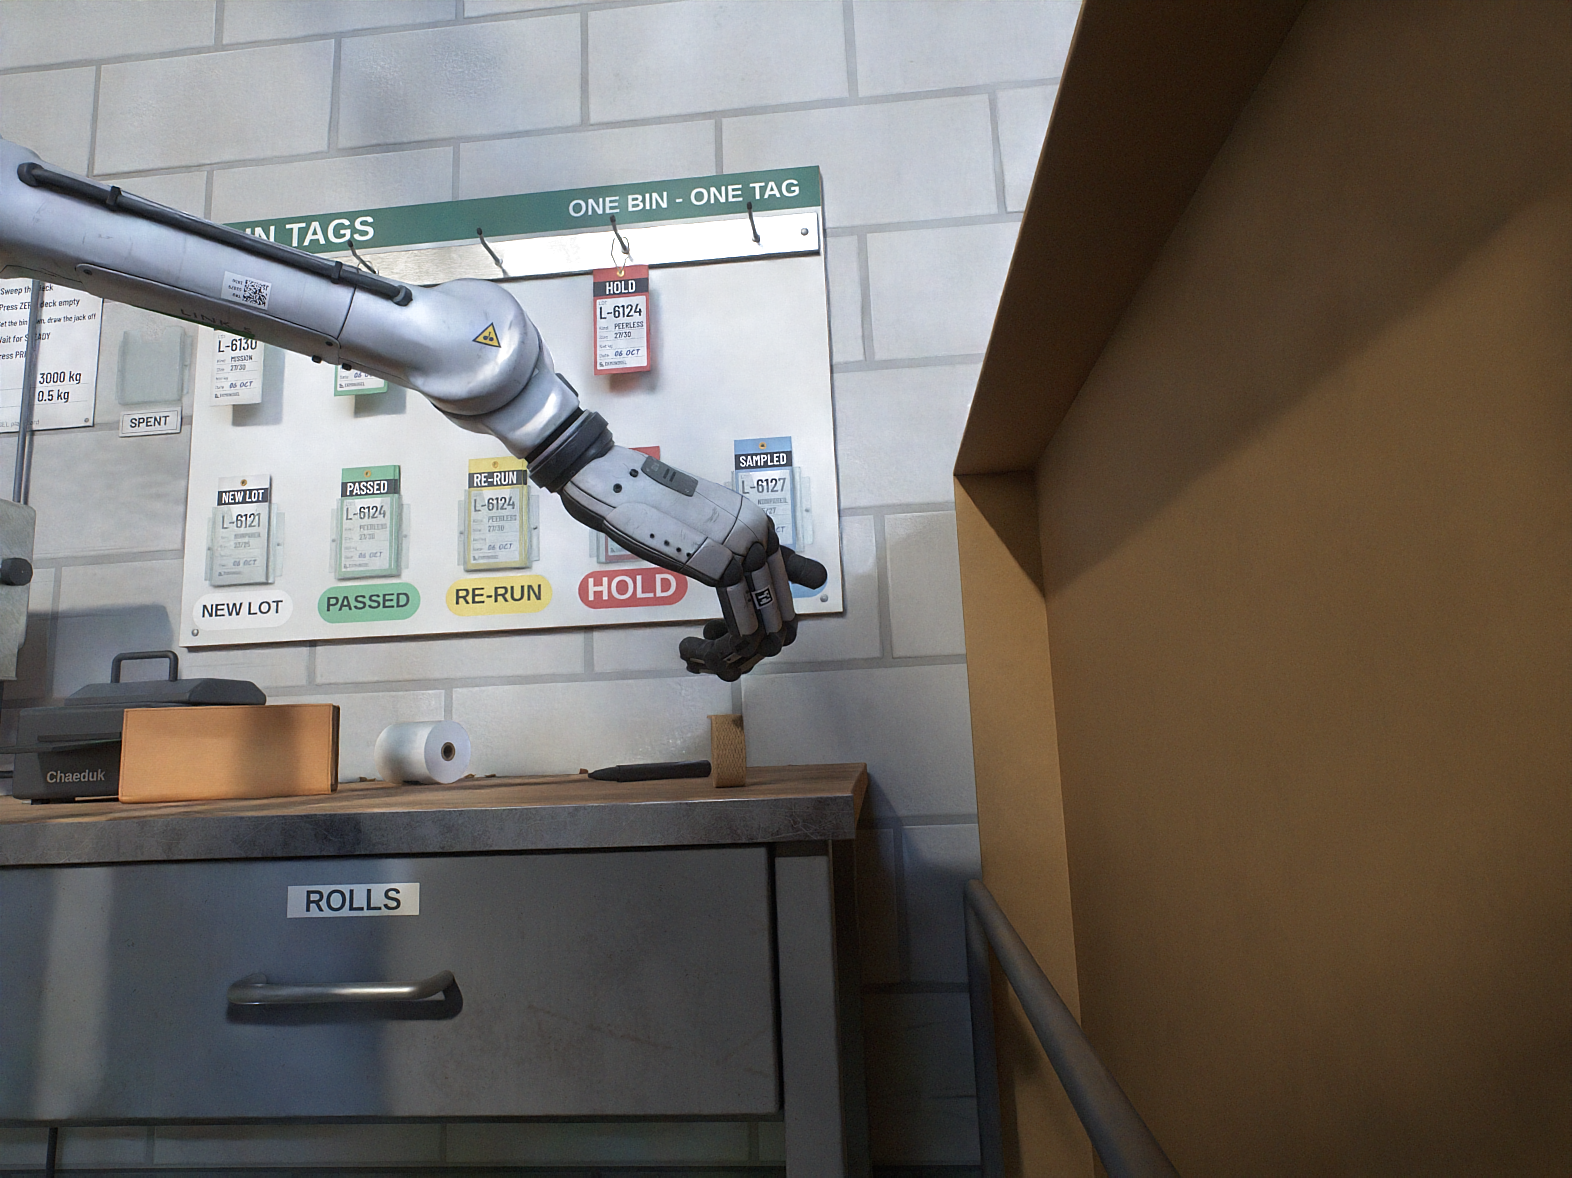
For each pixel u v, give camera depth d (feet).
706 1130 4.104
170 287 1.863
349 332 1.972
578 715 4.449
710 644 2.295
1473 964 1.201
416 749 3.606
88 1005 2.336
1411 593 1.290
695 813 2.243
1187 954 2.369
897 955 4.151
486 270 4.759
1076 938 3.799
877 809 4.256
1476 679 1.161
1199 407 2.066
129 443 4.895
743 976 2.203
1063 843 3.915
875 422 4.539
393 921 2.298
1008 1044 3.813
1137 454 2.561
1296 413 1.603
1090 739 3.344
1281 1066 1.823
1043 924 3.873
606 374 4.509
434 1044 2.243
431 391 2.041
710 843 2.230
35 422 4.953
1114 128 1.779
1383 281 1.314
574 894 2.268
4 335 5.054
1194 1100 2.379
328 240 4.909
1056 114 1.733
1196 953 2.298
